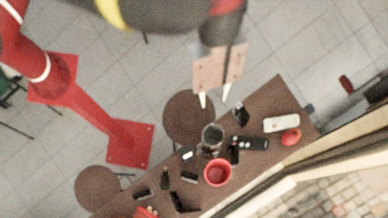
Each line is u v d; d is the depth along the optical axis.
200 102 1.036
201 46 0.362
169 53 1.700
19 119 1.935
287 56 1.592
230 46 0.342
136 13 0.208
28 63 0.684
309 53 1.571
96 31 1.756
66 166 1.926
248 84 1.649
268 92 0.739
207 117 1.039
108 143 1.838
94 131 1.854
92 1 0.215
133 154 1.819
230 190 0.794
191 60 0.364
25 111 1.918
